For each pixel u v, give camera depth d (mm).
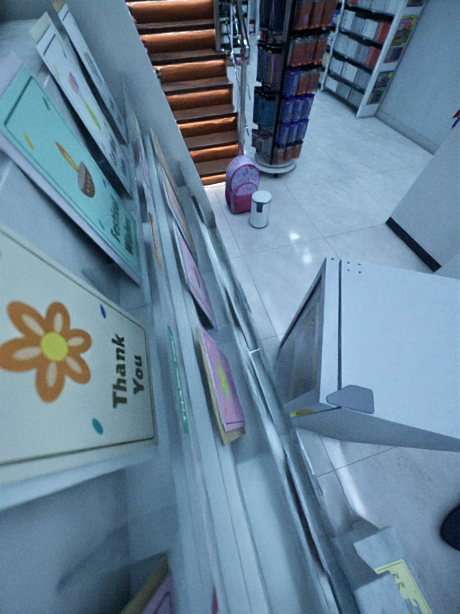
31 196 146
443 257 1669
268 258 1865
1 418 84
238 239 1987
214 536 182
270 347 1460
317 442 1183
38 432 95
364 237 1981
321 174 2513
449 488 1079
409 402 497
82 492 124
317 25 1553
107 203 251
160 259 290
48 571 94
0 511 82
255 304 1633
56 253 158
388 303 631
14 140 141
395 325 596
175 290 316
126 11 409
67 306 137
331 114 3356
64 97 250
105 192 257
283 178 2481
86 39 422
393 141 2895
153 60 2059
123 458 142
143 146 507
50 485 94
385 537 844
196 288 341
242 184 1916
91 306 160
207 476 206
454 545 917
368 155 2718
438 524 1013
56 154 183
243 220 2120
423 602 739
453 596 903
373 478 1102
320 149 2809
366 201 2249
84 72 367
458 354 552
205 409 236
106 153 307
